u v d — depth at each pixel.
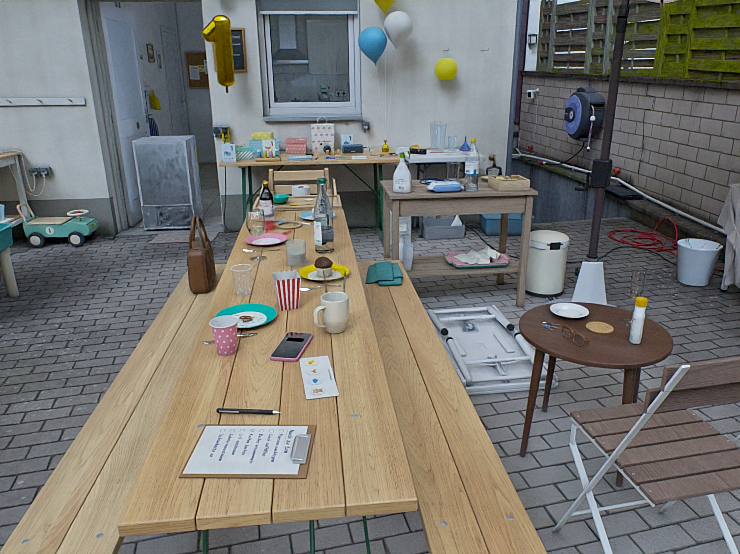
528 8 9.176
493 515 1.339
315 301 1.827
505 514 1.342
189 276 2.651
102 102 5.189
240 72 5.047
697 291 3.949
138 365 2.036
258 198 3.226
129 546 1.861
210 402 1.273
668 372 1.295
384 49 4.849
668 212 5.394
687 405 1.397
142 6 7.096
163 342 2.208
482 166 5.556
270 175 3.528
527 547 1.249
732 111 4.795
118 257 4.765
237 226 5.499
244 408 1.250
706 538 1.877
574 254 4.756
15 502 2.055
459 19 5.091
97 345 3.233
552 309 2.313
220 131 5.156
